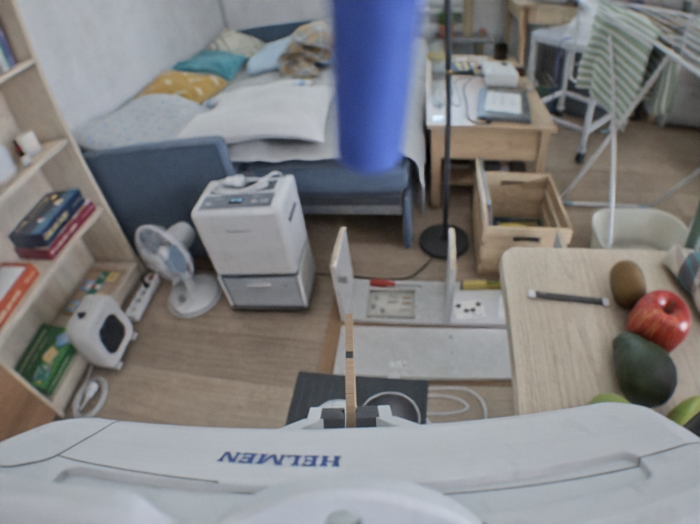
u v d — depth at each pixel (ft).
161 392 4.245
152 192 4.791
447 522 0.193
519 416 0.393
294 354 4.484
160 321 5.030
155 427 0.381
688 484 0.204
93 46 5.258
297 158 4.855
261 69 7.352
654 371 1.123
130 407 4.118
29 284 3.806
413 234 5.576
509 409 3.711
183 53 7.751
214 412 4.026
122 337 4.610
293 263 4.265
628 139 7.201
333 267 4.124
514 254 1.864
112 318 4.441
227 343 4.680
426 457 0.318
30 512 0.167
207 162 4.384
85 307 4.220
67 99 4.939
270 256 4.192
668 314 1.300
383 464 0.311
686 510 0.180
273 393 4.145
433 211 6.051
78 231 4.486
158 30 6.805
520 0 6.816
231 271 4.410
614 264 1.576
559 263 1.788
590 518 0.199
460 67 6.452
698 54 6.169
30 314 4.453
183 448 0.336
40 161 3.778
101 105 5.661
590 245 5.178
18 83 3.635
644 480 0.227
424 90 6.084
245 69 7.820
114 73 5.842
